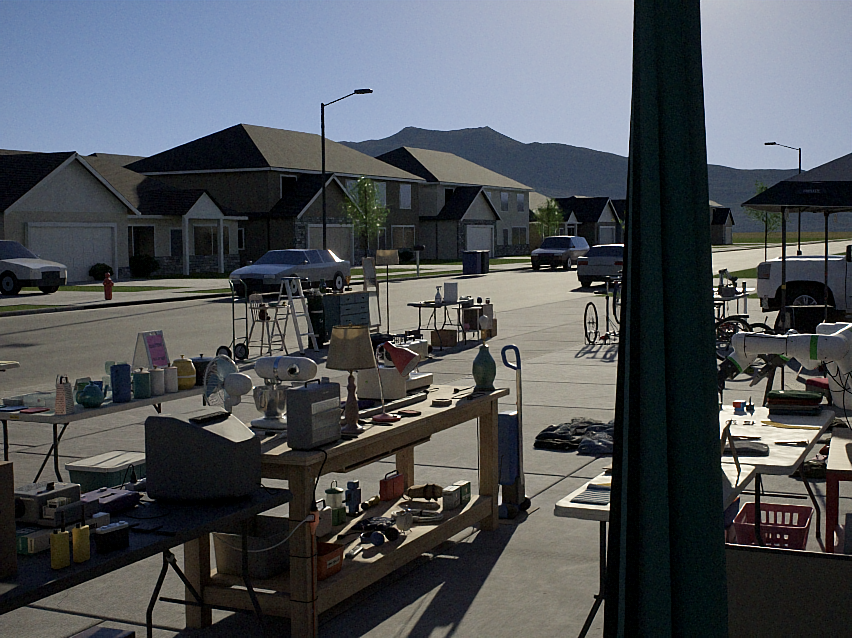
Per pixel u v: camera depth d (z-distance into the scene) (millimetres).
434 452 9891
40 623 5574
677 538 2141
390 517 6704
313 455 5145
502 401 12862
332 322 19481
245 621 5585
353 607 5782
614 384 14198
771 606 3248
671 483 2140
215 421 4840
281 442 5465
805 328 17011
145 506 4719
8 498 3746
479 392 7121
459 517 6774
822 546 6786
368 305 20322
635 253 2171
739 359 5922
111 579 6291
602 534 4689
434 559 6625
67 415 7175
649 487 2139
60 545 3829
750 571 3286
